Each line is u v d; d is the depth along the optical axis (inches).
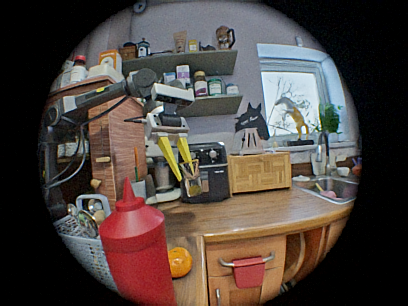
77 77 17.13
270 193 30.04
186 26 40.61
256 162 30.78
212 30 40.66
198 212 24.04
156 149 31.11
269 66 49.11
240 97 33.77
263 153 31.79
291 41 40.75
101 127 16.61
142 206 6.55
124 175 19.45
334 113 43.78
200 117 41.21
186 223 20.53
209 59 35.09
